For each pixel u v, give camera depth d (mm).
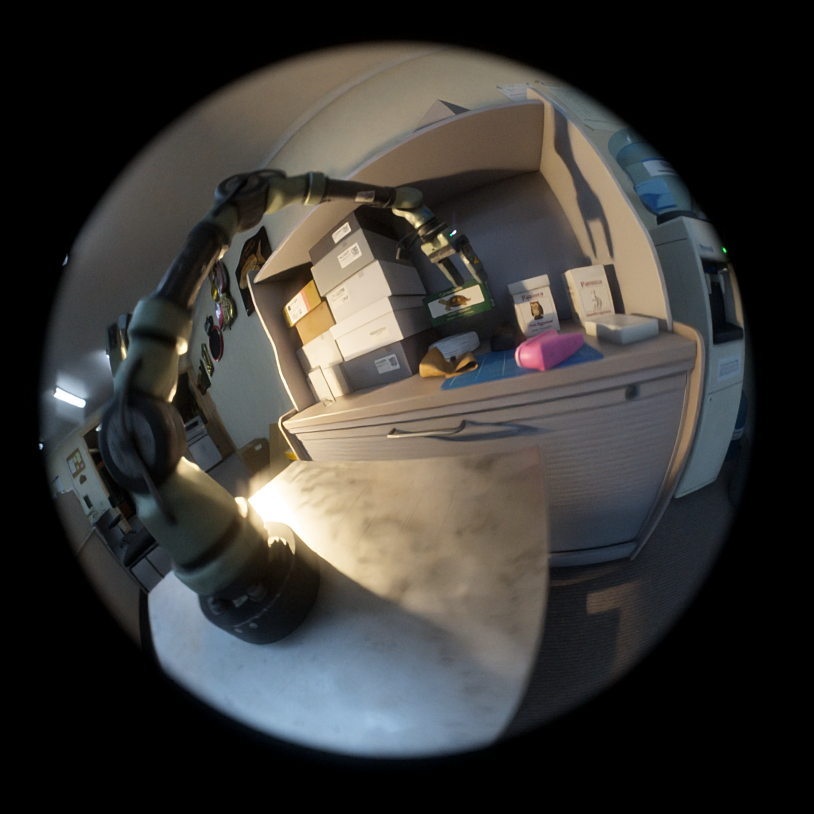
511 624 79
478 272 366
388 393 526
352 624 115
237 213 145
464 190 513
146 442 86
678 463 162
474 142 253
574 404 288
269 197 170
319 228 534
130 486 67
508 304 669
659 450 206
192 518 102
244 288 1347
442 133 223
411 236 706
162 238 695
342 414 544
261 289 705
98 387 1096
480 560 144
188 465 148
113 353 131
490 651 65
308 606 132
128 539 1083
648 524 233
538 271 561
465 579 133
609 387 235
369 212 547
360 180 366
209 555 105
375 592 145
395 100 313
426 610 116
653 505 225
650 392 196
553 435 332
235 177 116
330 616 124
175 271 107
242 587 113
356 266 529
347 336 647
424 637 92
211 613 80
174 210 555
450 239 326
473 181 455
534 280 450
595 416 276
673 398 166
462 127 197
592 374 241
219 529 121
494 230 563
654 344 172
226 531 127
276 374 1623
